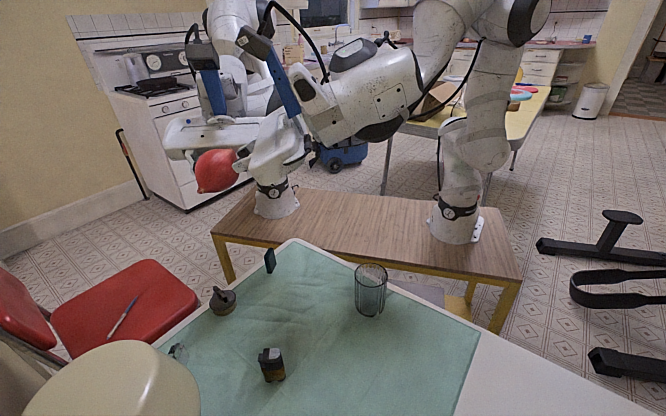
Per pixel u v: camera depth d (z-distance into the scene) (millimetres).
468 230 968
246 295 672
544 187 2556
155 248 2046
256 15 862
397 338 572
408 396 486
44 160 2039
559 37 4063
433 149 3325
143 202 2567
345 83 427
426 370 520
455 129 863
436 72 576
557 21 3998
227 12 747
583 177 2680
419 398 483
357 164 3064
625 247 1901
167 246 2060
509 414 460
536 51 3801
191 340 583
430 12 536
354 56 448
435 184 2662
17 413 706
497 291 1641
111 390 305
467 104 790
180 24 2457
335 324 602
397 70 407
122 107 2108
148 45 2191
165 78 2110
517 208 2305
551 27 4065
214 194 2429
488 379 505
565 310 1525
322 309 633
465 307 1386
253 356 551
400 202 1216
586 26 3862
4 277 717
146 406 296
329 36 3914
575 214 2215
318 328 596
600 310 1519
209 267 1873
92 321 841
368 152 3315
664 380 1193
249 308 642
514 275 867
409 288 1365
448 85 1870
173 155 534
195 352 562
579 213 2224
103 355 337
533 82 3964
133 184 2525
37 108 1936
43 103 1952
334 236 1045
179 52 2424
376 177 2811
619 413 457
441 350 549
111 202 2432
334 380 511
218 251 1147
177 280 964
